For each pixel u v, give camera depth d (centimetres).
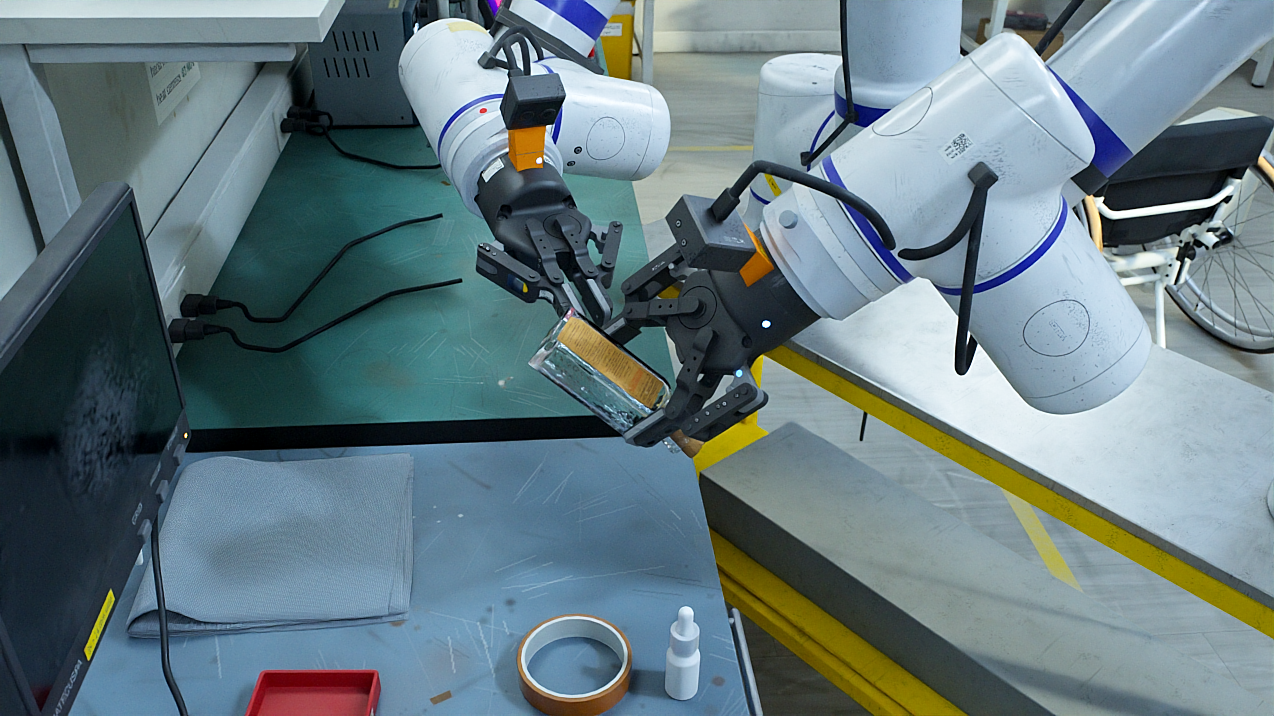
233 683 80.9
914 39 117.2
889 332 140.0
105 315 62.8
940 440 124.9
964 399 127.1
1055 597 152.3
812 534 162.6
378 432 110.5
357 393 114.2
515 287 85.3
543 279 84.3
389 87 177.9
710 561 93.3
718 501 173.8
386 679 81.6
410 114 180.7
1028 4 492.5
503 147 89.8
